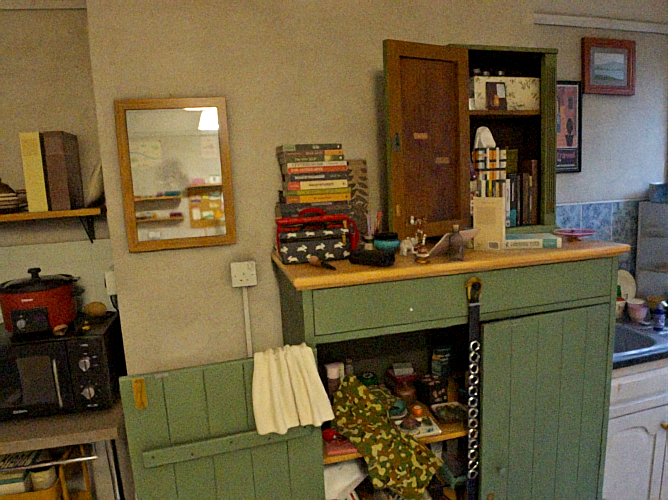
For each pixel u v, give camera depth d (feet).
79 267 5.991
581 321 4.892
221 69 5.235
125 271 5.275
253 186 5.503
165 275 5.391
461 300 4.516
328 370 5.393
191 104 5.135
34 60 5.558
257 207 5.548
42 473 4.805
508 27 6.030
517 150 5.939
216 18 5.145
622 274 8.175
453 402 5.356
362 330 4.304
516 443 4.841
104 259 6.055
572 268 4.796
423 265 4.321
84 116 5.790
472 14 5.883
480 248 4.935
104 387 4.973
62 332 4.971
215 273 5.531
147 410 3.733
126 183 5.079
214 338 5.633
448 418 5.028
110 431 4.671
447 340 6.280
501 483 4.855
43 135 5.102
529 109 5.751
